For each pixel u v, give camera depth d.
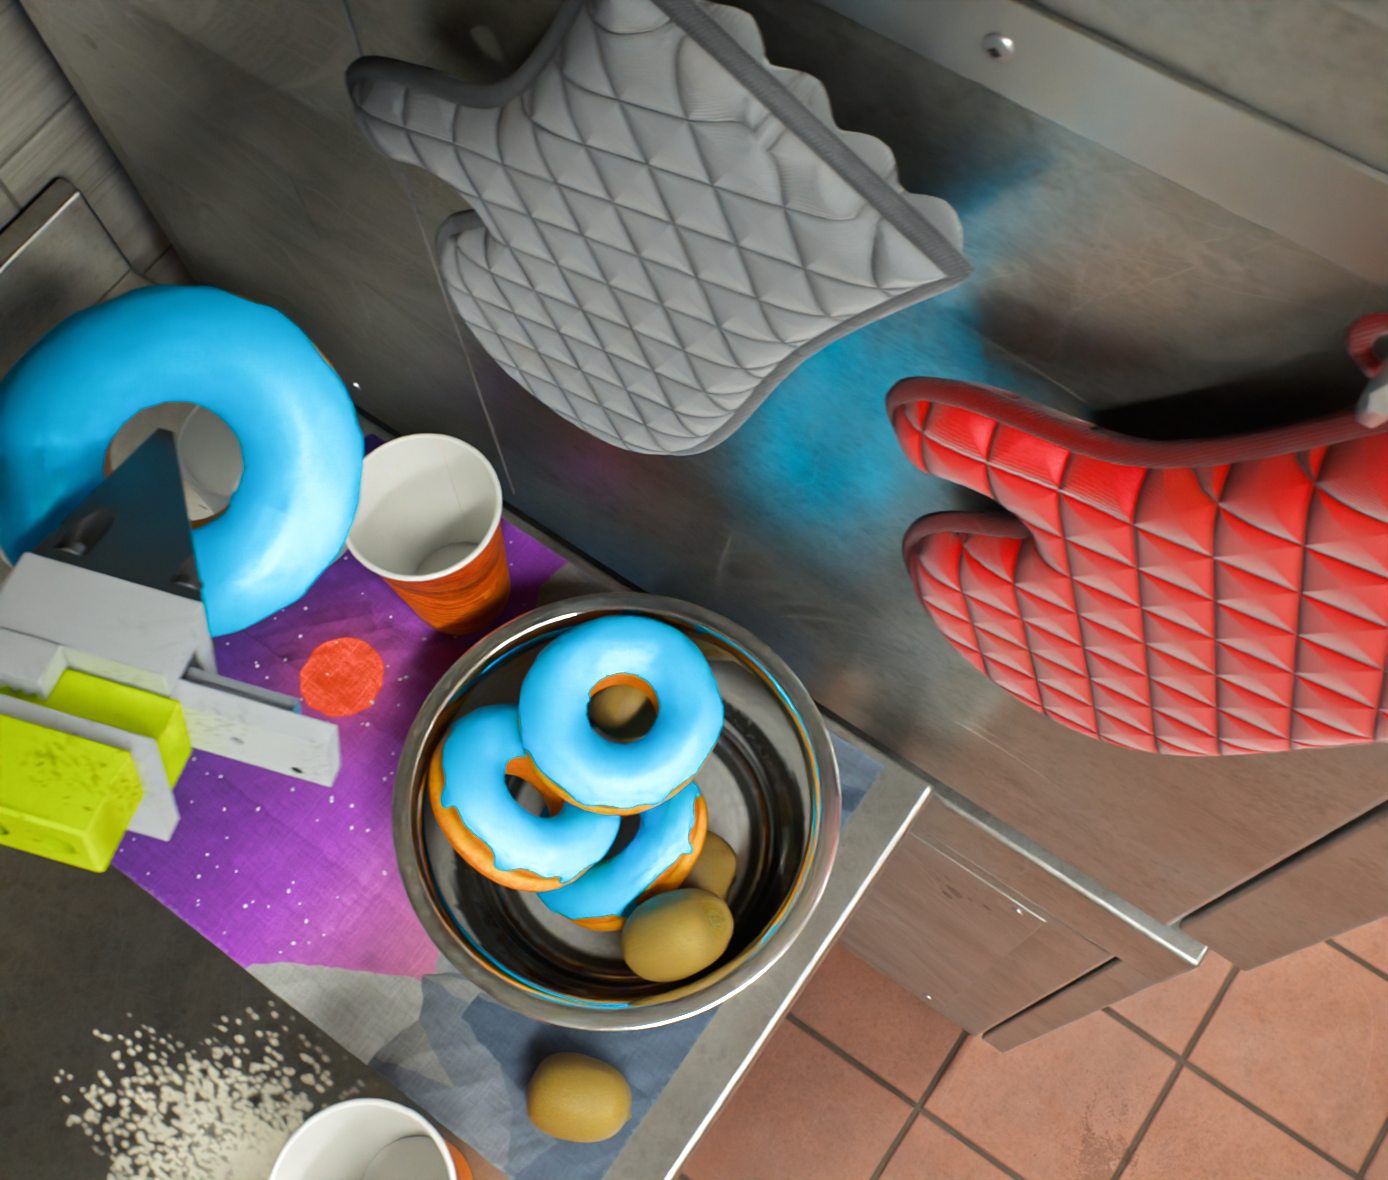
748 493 0.664
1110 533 0.419
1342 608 0.377
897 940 1.313
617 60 0.373
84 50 0.718
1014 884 0.927
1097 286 0.392
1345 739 0.438
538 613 0.732
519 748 0.709
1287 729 0.453
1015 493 0.435
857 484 0.585
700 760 0.691
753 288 0.429
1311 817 0.580
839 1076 1.580
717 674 0.752
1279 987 1.592
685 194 0.408
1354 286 0.335
